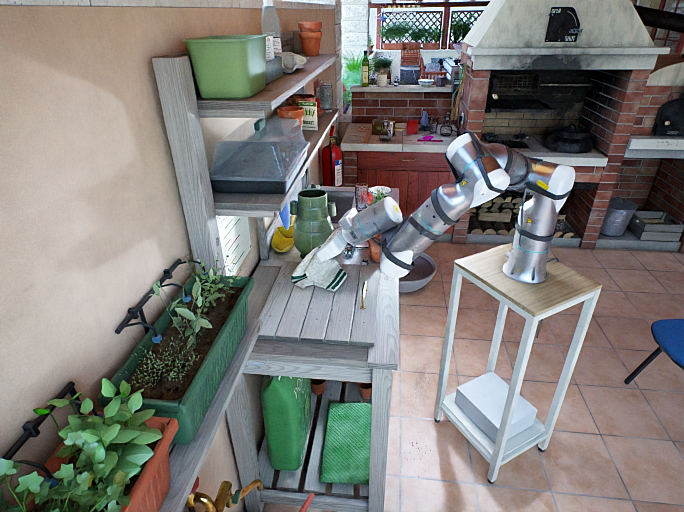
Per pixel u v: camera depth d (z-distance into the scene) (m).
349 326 1.373
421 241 1.291
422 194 3.593
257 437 1.932
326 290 1.552
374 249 1.724
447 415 2.033
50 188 0.694
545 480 1.872
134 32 0.896
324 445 1.852
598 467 1.921
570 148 3.356
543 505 1.778
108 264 0.846
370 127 3.800
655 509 1.757
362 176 3.579
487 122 3.876
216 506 1.117
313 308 1.459
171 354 0.921
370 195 2.256
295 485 1.724
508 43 3.022
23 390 0.659
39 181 0.671
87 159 0.775
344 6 7.360
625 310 2.910
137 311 0.928
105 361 0.851
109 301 0.855
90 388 0.810
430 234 1.263
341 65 4.106
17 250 0.637
